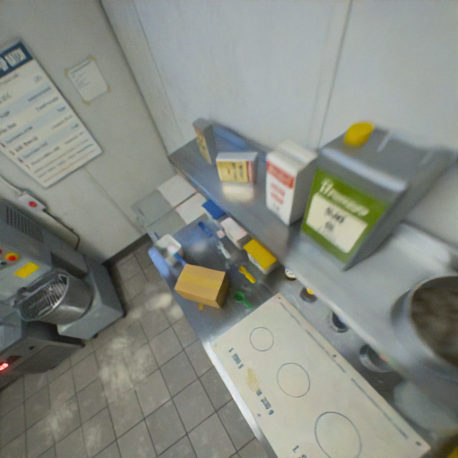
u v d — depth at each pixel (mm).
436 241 449
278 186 536
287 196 528
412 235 482
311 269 535
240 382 850
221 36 623
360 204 351
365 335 440
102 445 1701
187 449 1536
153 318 2135
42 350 1831
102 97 1508
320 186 406
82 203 1945
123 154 1843
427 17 295
